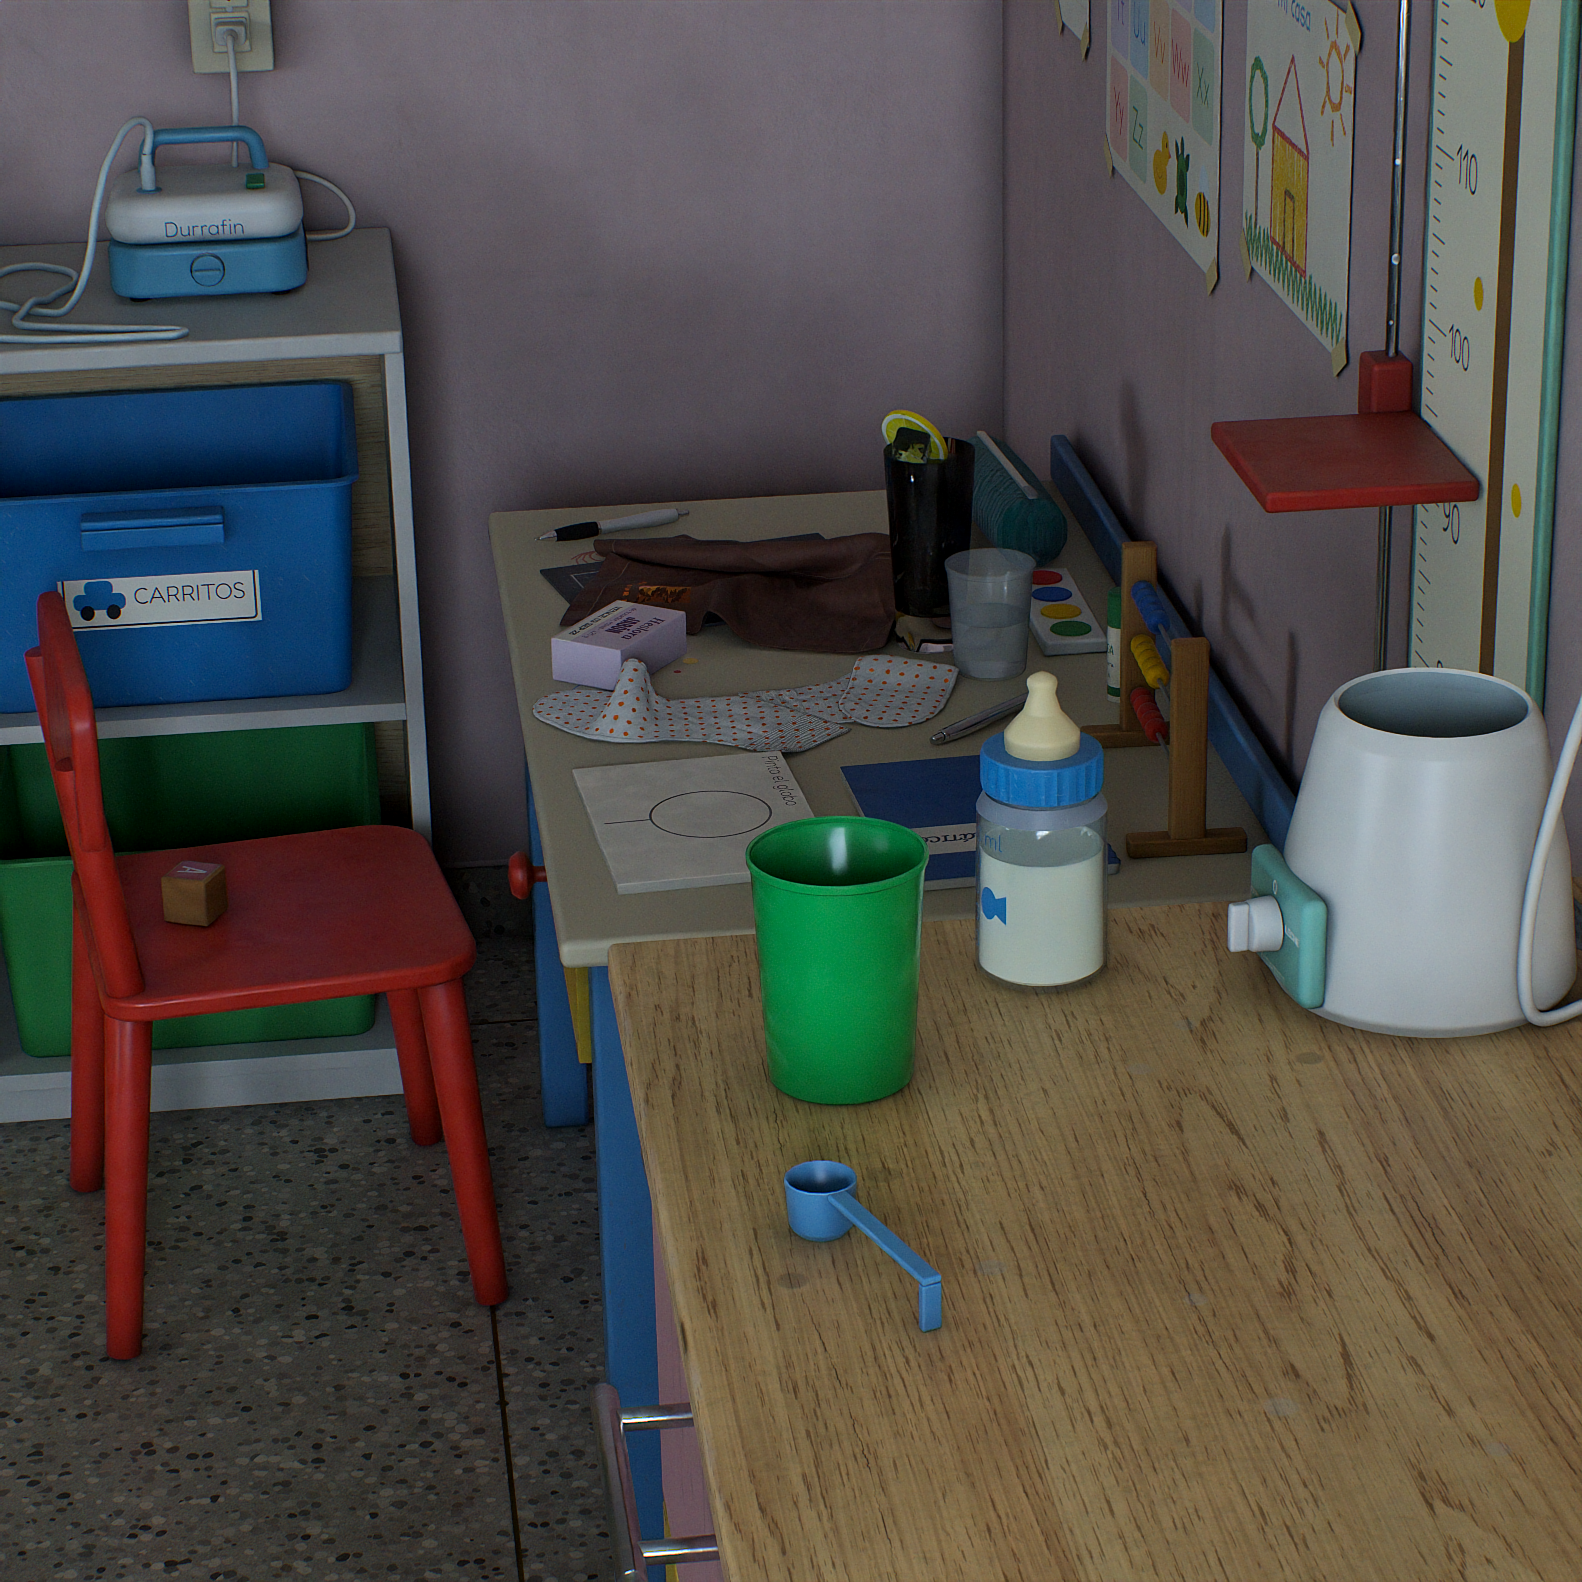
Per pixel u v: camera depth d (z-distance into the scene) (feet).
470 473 12.330
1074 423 11.253
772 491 12.473
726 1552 4.333
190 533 11.030
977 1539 4.335
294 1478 9.906
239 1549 9.615
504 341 12.186
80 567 11.136
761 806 9.005
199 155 11.859
